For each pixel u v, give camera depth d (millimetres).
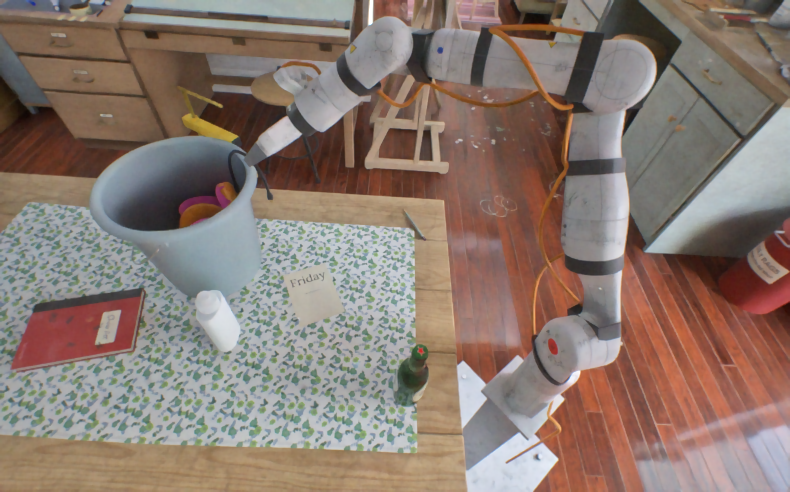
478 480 1297
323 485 639
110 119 2113
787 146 1483
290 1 1824
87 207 1004
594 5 2635
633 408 1494
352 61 553
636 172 2092
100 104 2042
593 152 564
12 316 799
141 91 1975
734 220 1812
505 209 2170
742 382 1587
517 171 2397
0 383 713
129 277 875
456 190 2250
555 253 1981
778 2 1972
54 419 679
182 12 1745
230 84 2608
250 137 2466
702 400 1529
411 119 2704
